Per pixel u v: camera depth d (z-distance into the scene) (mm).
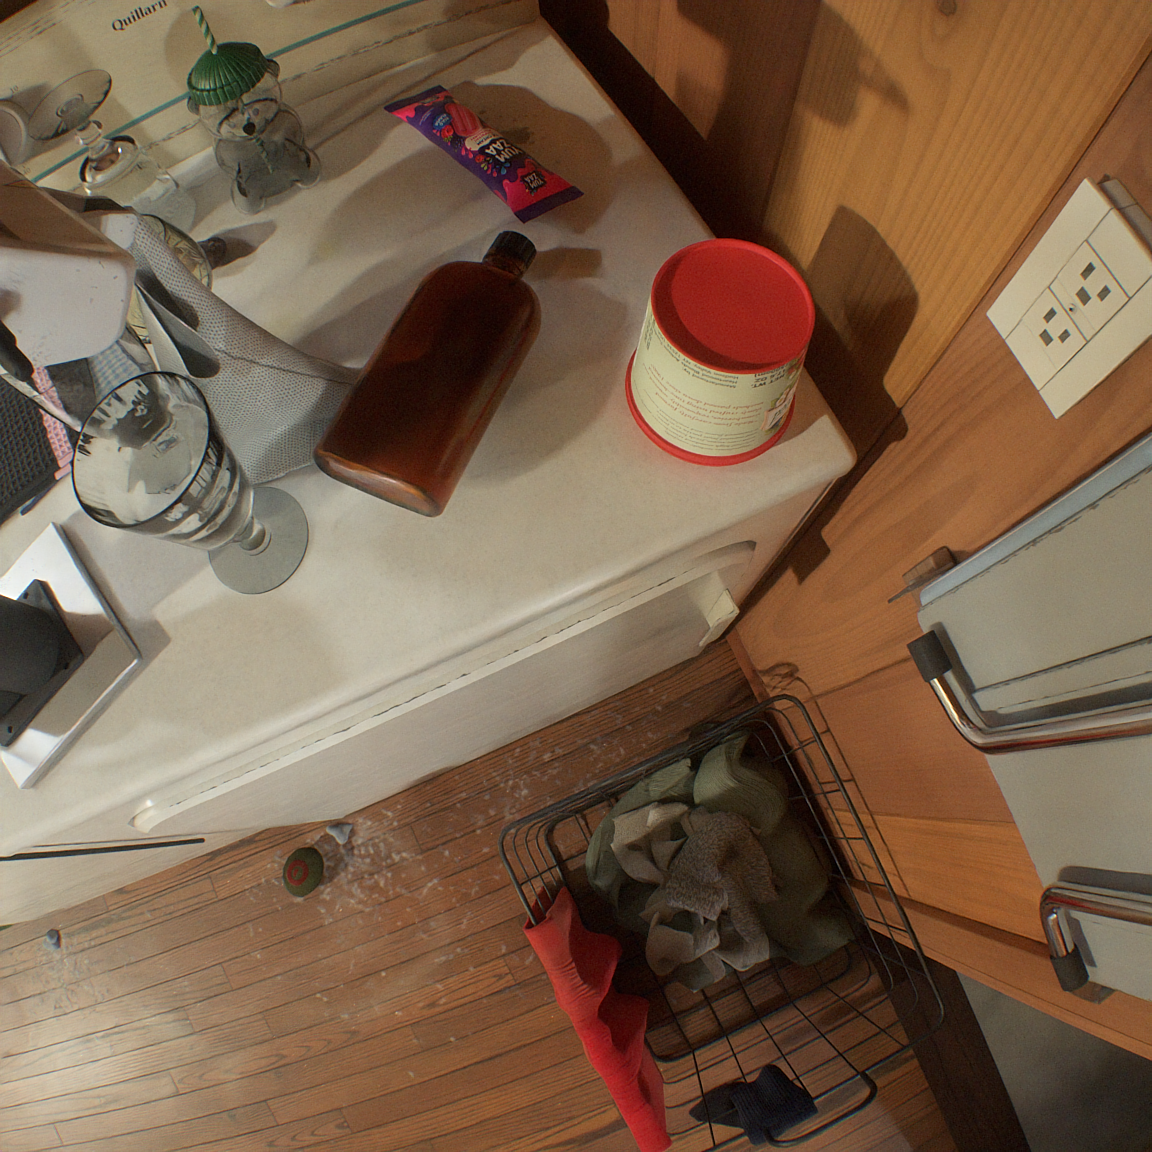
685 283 420
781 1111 866
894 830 934
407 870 1298
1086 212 271
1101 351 302
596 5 663
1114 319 285
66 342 224
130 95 536
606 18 660
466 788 1337
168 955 1247
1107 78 240
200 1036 1204
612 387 525
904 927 978
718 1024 1214
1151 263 250
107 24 487
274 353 440
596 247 557
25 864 702
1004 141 320
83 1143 1120
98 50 498
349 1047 1206
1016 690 428
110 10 480
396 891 1287
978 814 677
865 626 781
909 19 329
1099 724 326
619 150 586
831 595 837
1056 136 287
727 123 571
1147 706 289
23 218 222
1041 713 420
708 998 1220
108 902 1273
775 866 1207
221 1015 1217
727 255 426
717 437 465
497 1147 1152
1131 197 263
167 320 356
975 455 479
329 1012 1224
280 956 1252
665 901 1186
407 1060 1201
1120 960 400
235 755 478
